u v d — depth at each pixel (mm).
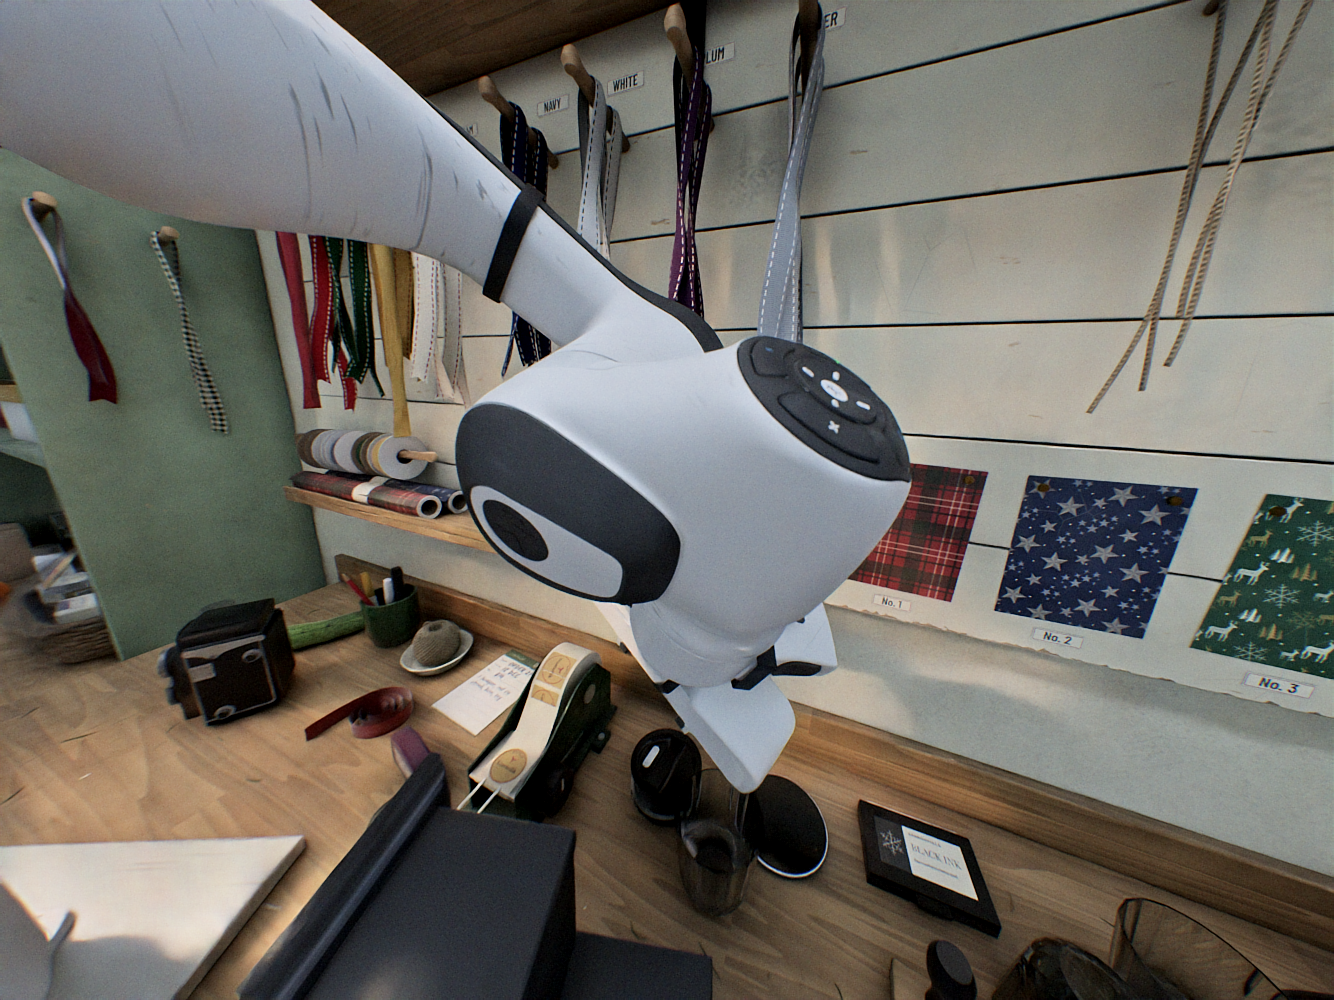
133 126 117
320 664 623
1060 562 350
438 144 166
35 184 547
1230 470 297
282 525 854
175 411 691
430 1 386
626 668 590
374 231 182
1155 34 267
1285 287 268
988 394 345
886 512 106
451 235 193
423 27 415
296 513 874
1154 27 266
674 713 558
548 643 648
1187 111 268
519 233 186
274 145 137
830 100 345
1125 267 296
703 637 165
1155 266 290
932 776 439
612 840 395
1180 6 260
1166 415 304
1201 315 286
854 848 398
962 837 399
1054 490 341
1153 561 325
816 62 285
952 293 340
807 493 98
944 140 321
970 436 357
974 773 420
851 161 348
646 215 431
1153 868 373
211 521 751
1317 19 241
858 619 455
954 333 346
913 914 348
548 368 143
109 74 108
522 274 203
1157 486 314
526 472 120
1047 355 324
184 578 727
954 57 310
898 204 343
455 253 201
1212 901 360
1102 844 386
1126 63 274
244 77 123
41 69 103
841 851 395
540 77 445
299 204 157
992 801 419
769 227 386
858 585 426
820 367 122
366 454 598
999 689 412
